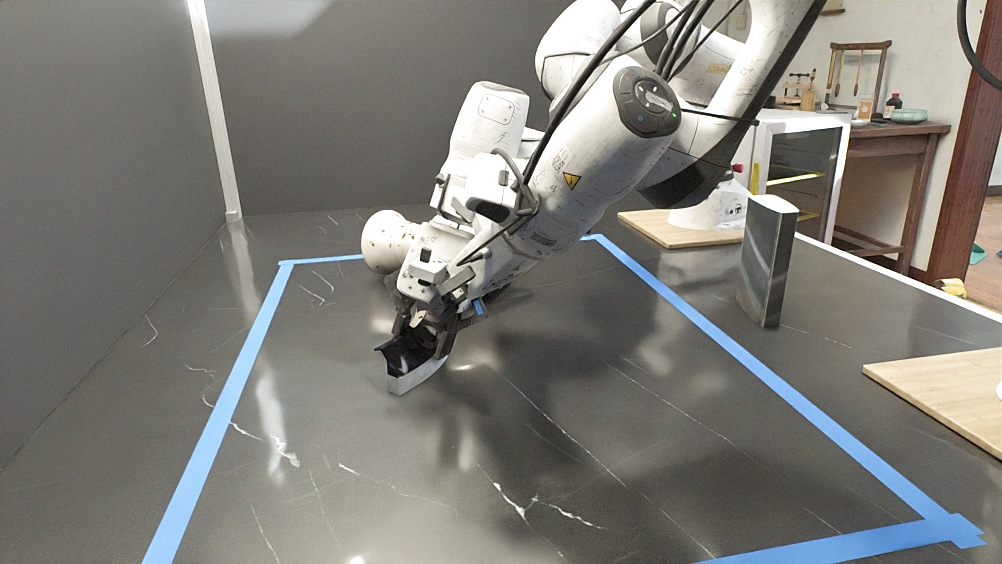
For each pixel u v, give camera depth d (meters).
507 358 0.844
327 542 0.531
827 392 0.735
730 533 0.526
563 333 0.914
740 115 0.580
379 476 0.613
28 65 0.766
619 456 0.631
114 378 0.826
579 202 0.552
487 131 0.751
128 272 0.999
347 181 1.707
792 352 0.834
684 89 1.326
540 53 0.958
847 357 0.815
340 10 1.561
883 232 3.146
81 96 0.896
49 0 0.832
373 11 1.576
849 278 1.091
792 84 3.524
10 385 0.672
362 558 0.512
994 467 0.596
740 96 0.574
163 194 1.189
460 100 1.691
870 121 2.787
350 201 1.727
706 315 0.959
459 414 0.715
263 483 0.608
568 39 0.933
